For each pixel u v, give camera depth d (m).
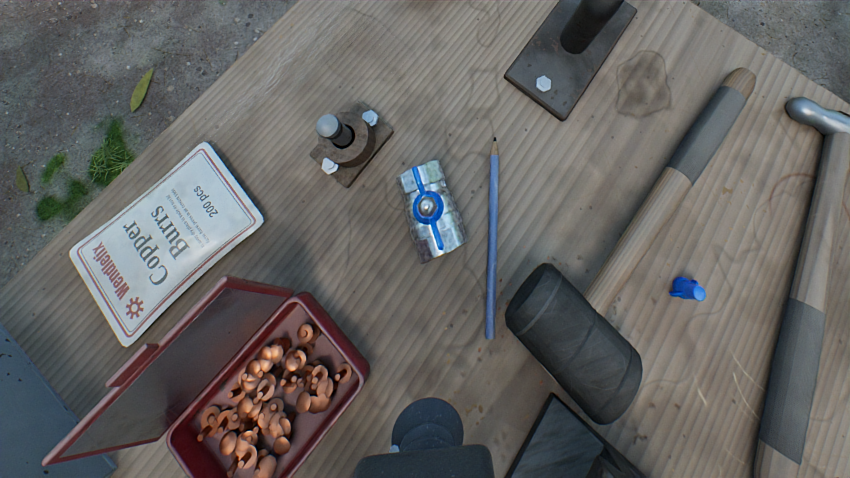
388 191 0.403
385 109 0.431
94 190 1.129
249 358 0.349
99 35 1.285
